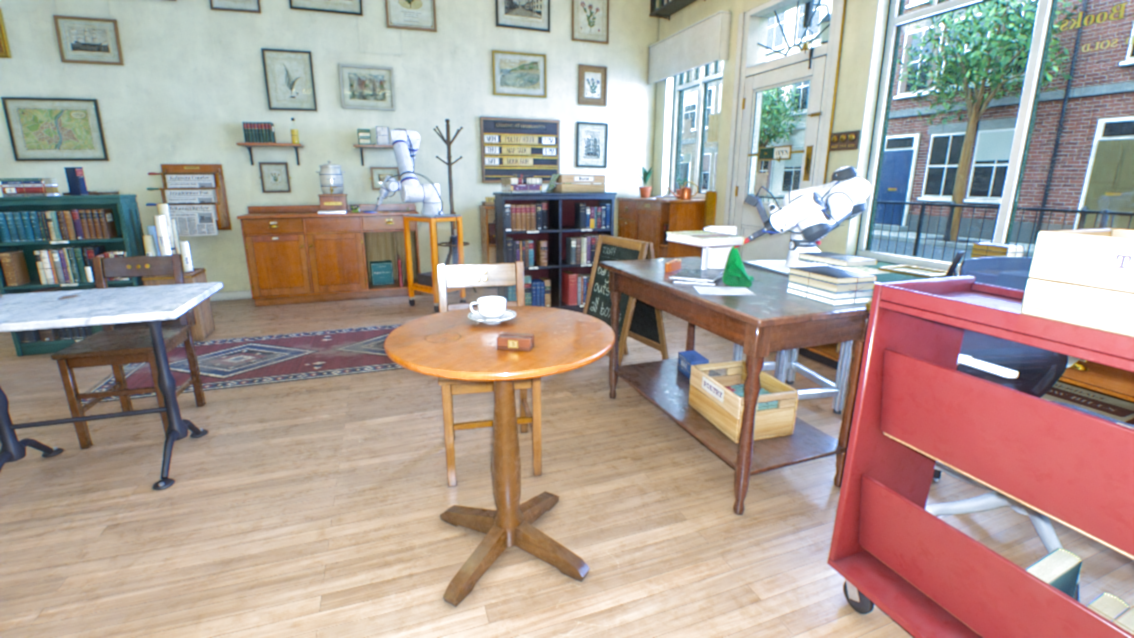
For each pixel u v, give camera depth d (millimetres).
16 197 3180
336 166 4959
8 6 4012
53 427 2394
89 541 1624
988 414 1035
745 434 1710
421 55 5188
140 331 2412
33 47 4131
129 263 2436
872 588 1293
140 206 4668
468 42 5312
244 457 2155
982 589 1074
